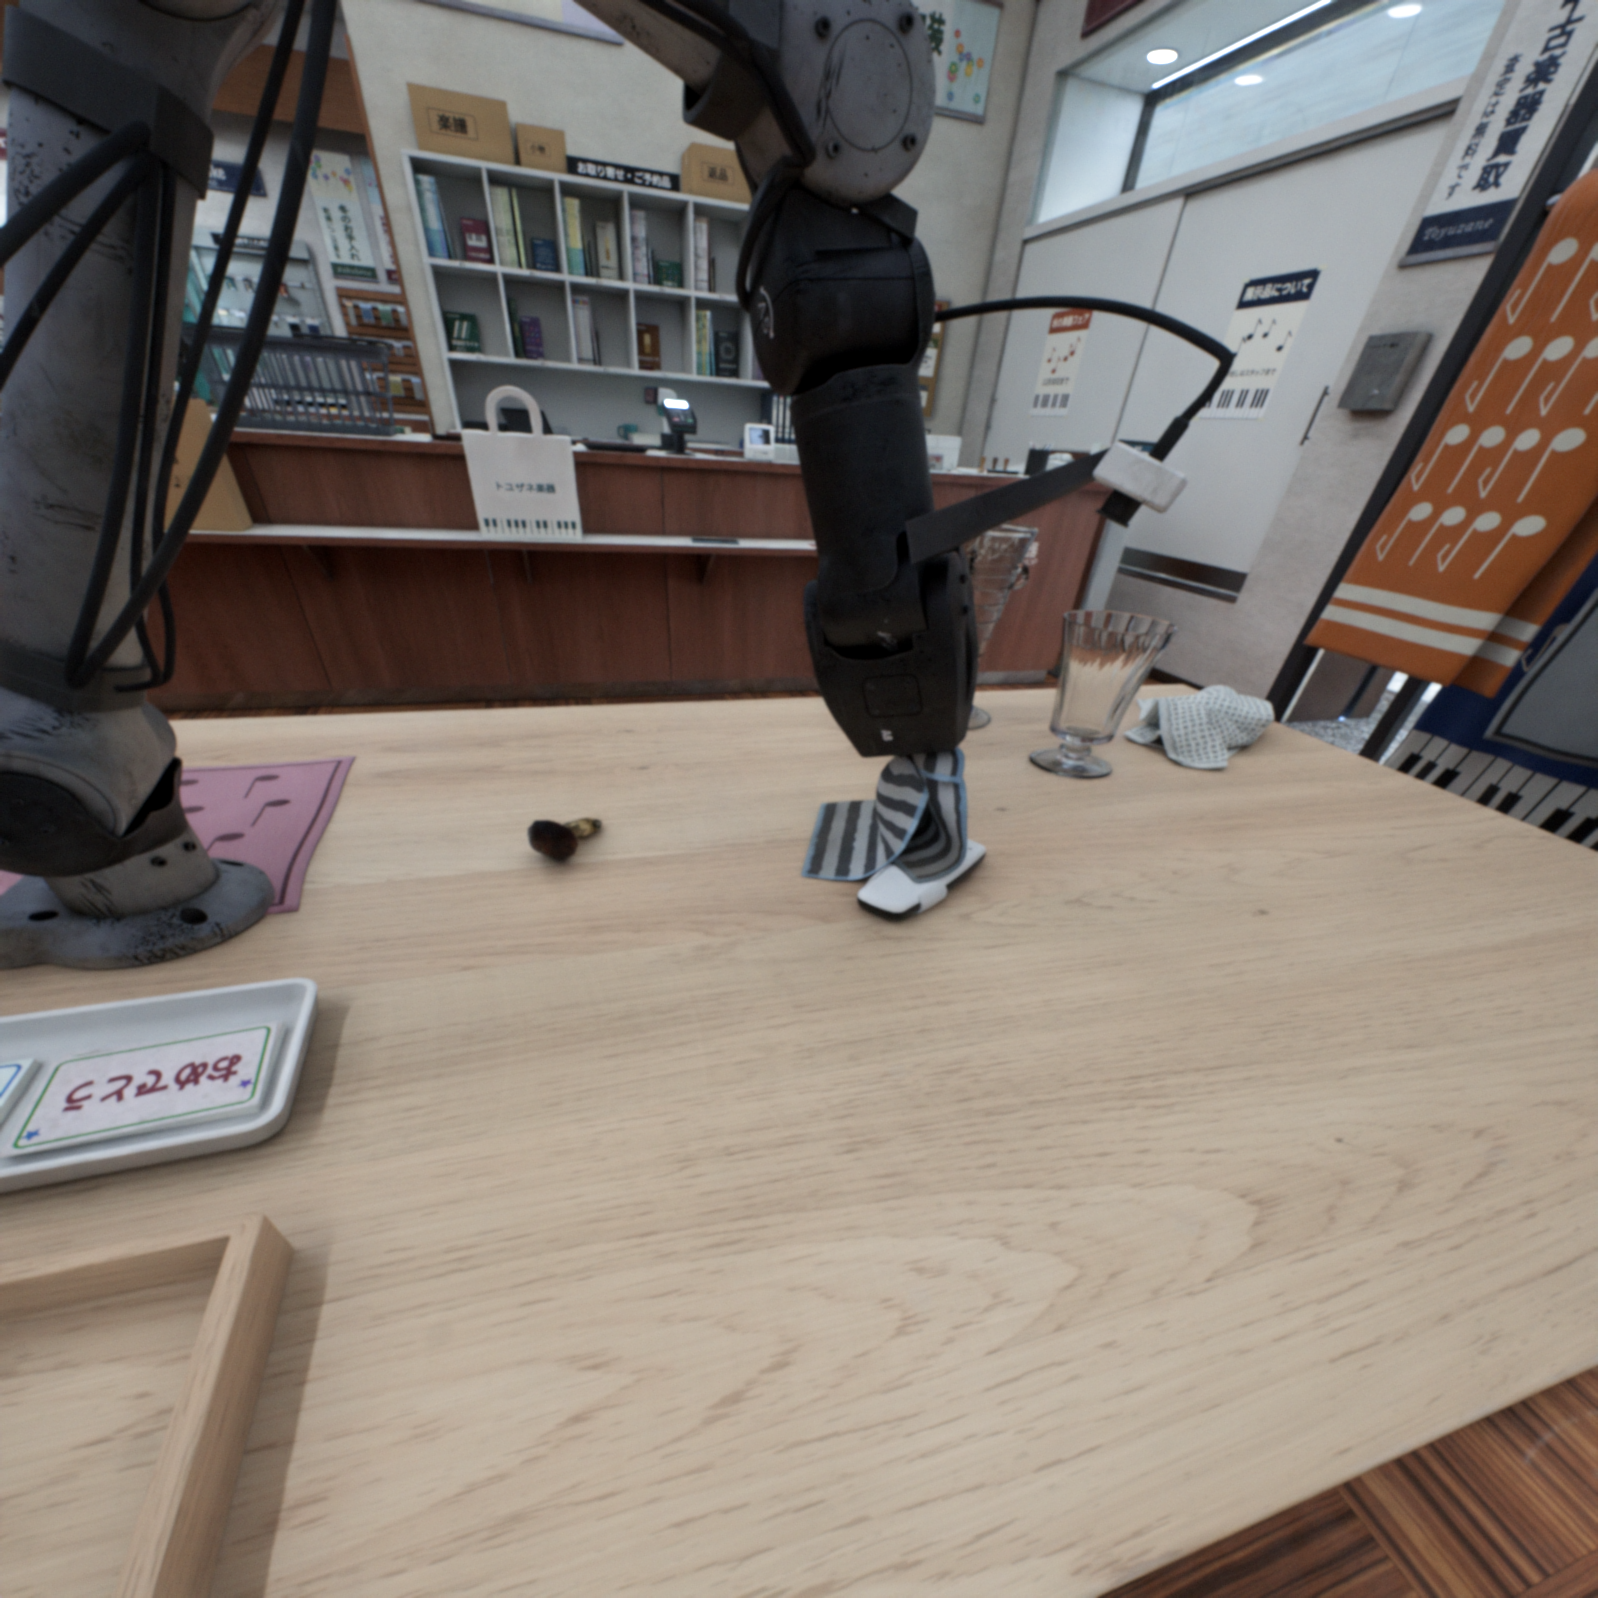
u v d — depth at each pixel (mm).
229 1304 214
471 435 2000
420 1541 193
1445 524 794
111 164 226
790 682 2985
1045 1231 280
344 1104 310
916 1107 328
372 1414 216
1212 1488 214
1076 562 2984
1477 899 525
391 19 3029
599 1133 306
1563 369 685
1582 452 680
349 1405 218
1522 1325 261
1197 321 3074
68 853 320
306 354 2171
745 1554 194
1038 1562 197
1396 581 849
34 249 240
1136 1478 214
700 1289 253
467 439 2003
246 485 2067
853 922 450
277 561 2201
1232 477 3035
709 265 3666
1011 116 3794
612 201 3547
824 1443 217
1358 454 2525
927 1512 205
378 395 2074
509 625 2508
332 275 6673
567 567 2444
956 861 472
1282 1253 279
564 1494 203
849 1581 191
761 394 4232
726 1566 192
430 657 2500
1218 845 572
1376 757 1170
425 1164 288
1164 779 683
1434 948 466
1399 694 1115
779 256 314
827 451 355
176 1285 240
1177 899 498
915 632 390
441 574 2349
